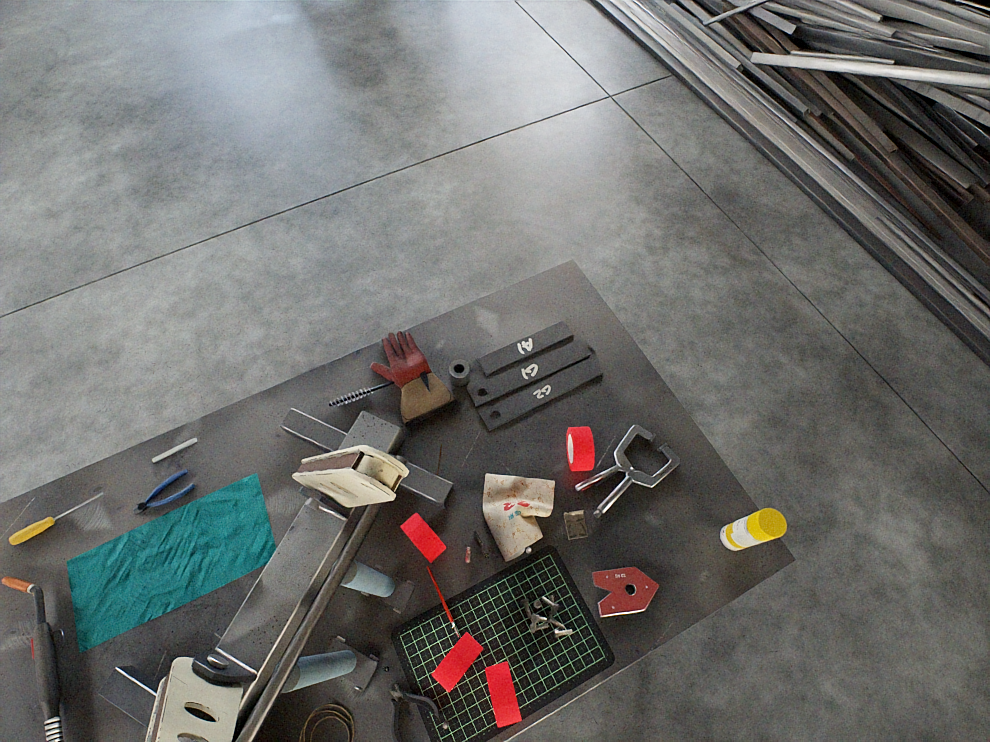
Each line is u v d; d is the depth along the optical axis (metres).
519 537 1.209
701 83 3.226
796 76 3.146
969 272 2.537
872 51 2.866
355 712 1.107
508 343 1.529
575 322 1.560
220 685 0.973
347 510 1.229
